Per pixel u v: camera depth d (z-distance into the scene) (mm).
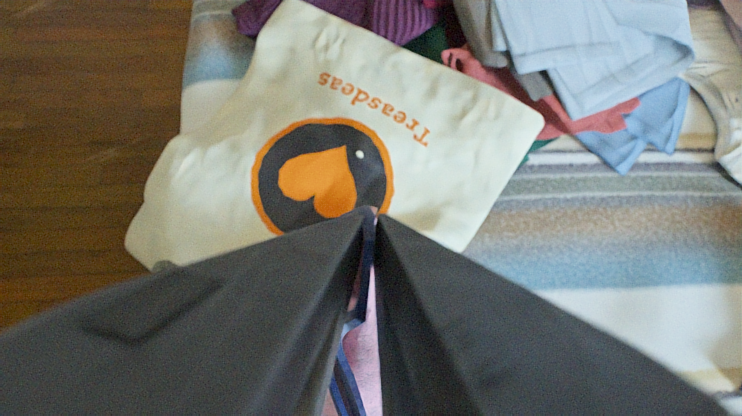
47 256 1230
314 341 58
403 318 66
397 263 73
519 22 625
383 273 86
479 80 659
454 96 624
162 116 1409
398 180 606
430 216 595
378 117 608
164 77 1462
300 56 652
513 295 59
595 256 605
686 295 592
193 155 607
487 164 614
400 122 608
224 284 53
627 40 689
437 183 612
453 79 634
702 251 616
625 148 659
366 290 90
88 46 1492
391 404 72
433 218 592
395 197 598
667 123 676
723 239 624
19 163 1326
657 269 603
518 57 625
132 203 1299
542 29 627
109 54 1484
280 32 663
